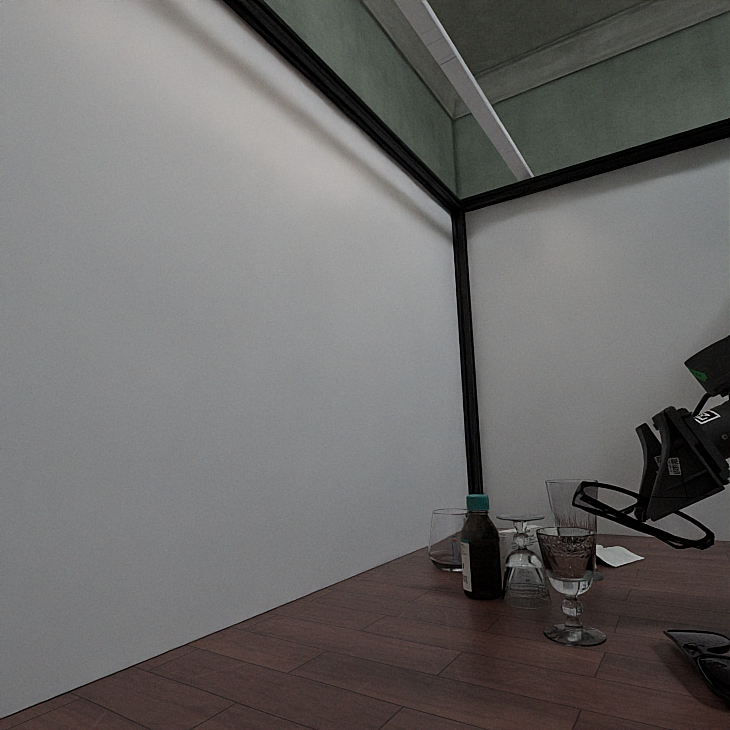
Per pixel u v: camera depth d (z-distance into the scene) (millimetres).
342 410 866
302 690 446
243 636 581
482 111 1037
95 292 519
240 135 729
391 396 1015
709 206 1105
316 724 390
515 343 1304
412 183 1219
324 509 794
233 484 645
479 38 3129
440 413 1204
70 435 482
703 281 1095
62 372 483
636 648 512
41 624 443
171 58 638
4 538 427
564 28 3070
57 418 474
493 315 1346
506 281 1337
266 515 687
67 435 480
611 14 2976
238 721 397
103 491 503
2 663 415
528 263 1311
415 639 556
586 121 3148
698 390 1076
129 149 572
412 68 3147
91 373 506
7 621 422
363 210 1005
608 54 3102
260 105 775
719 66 2784
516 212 1345
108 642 490
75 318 499
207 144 673
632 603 653
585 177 1252
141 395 550
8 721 406
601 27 3036
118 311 539
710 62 2810
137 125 585
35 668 435
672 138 1134
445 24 3016
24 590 435
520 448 1265
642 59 3010
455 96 3559
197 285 632
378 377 980
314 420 799
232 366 666
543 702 412
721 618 587
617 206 1209
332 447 830
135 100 586
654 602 654
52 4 514
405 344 1092
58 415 475
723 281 1075
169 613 548
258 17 759
